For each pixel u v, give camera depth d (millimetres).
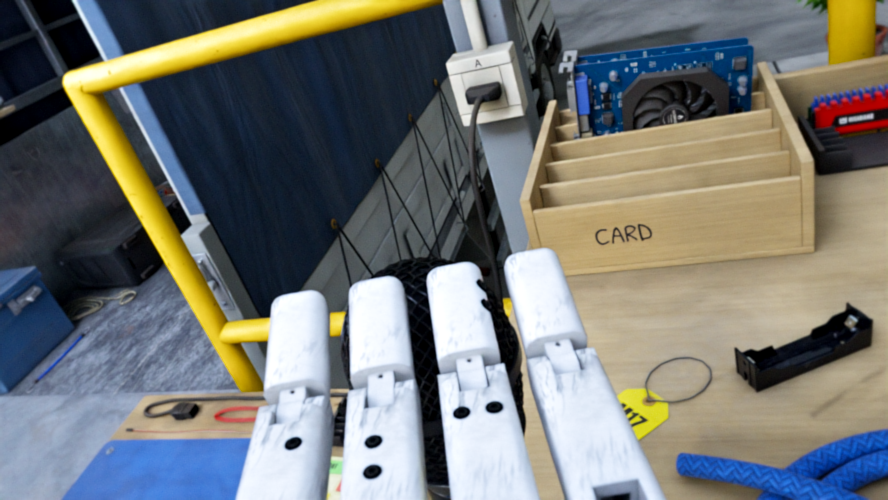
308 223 1552
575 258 529
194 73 1234
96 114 913
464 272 163
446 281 162
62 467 1843
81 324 2608
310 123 1609
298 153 1550
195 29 1250
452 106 2681
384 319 156
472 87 684
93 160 3079
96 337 2474
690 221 487
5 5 2790
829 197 528
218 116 1288
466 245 2803
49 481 1806
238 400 1120
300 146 1559
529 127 737
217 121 1280
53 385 2260
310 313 160
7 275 2436
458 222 2574
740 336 428
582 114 603
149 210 988
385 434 128
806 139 586
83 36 3164
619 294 501
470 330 150
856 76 612
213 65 1289
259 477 123
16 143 2721
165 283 2708
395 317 156
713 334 436
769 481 311
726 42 581
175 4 1206
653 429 385
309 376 147
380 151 1956
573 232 516
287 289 1445
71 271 2824
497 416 127
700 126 569
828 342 399
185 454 1036
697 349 429
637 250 511
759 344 417
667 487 350
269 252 1396
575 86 587
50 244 2822
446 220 2472
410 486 116
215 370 2052
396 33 2187
